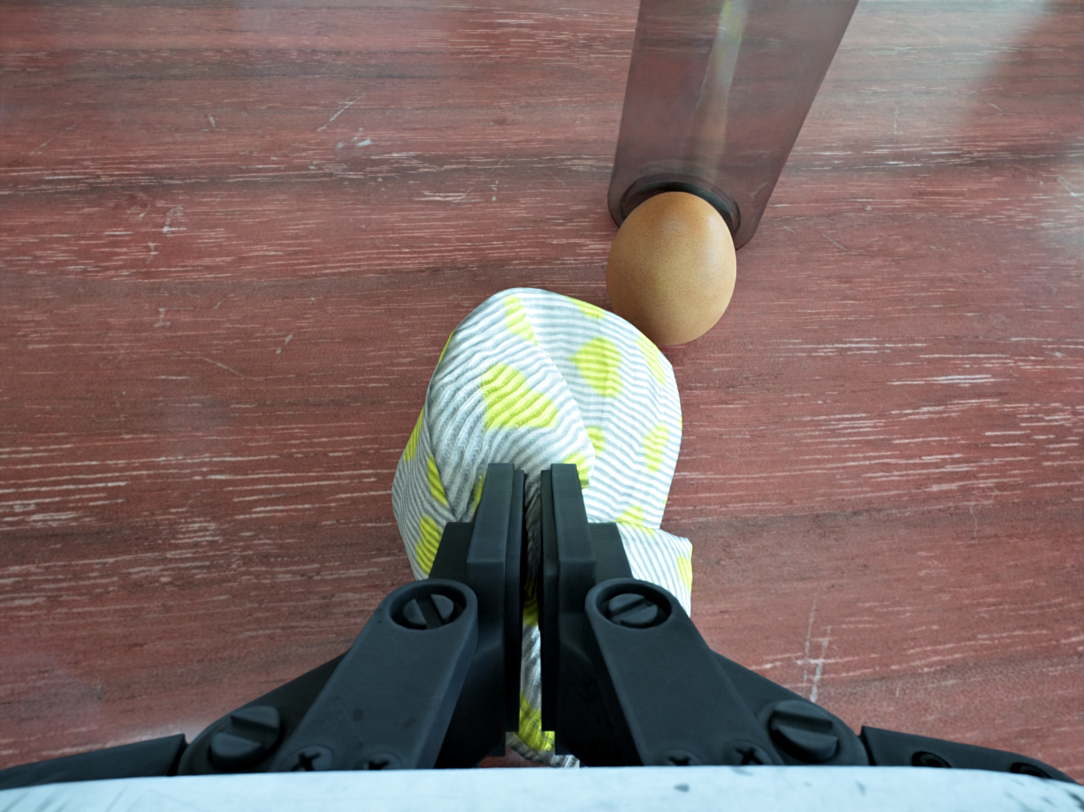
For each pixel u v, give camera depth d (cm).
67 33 30.3
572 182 25.7
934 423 19.6
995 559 17.0
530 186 25.4
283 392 18.8
